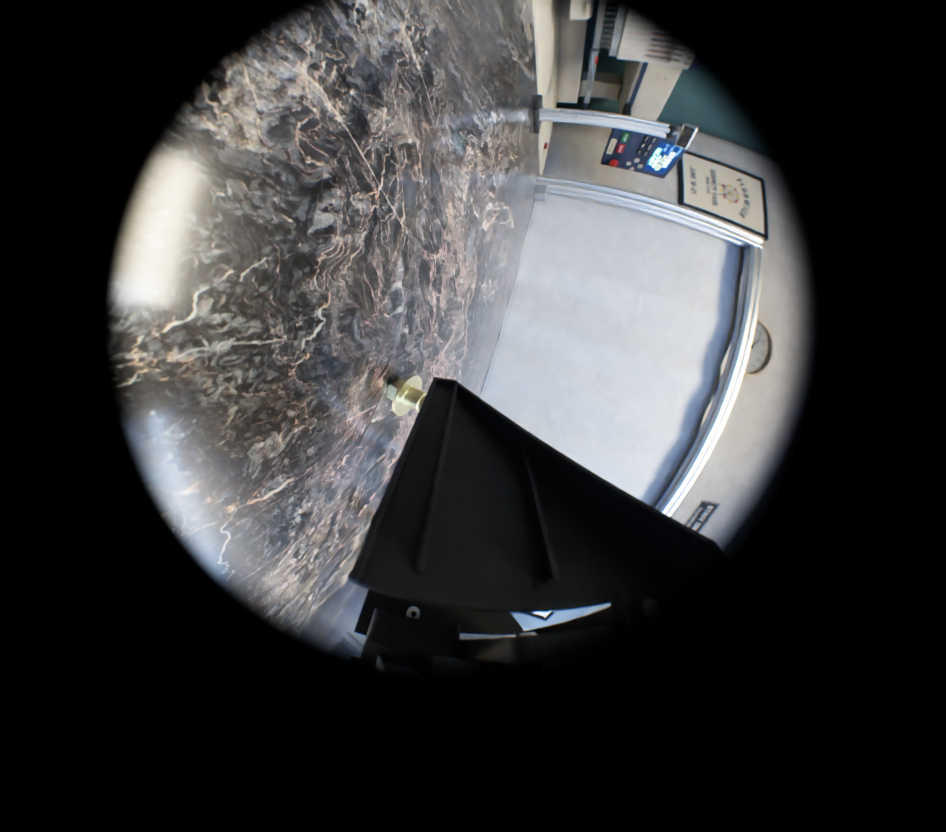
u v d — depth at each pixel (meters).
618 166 0.582
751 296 0.282
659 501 0.376
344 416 0.097
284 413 0.062
